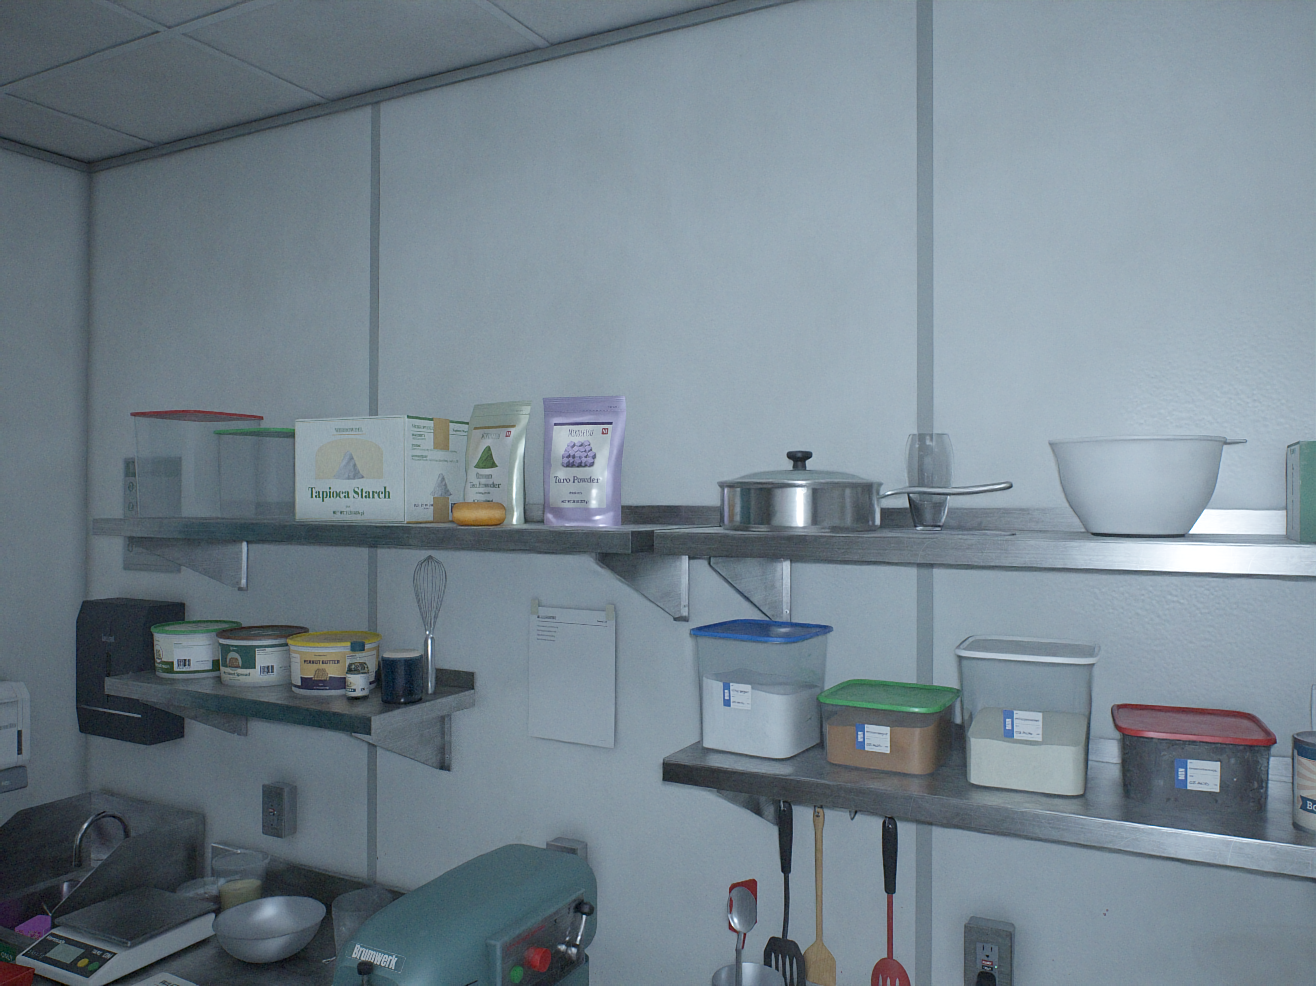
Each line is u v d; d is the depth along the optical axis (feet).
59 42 6.513
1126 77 4.982
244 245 7.980
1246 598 4.722
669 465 6.171
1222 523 4.757
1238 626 4.736
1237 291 4.749
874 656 5.561
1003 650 4.652
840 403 5.664
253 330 7.922
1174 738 4.171
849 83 5.653
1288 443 4.647
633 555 5.588
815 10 5.751
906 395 5.489
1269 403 4.684
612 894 6.337
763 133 5.897
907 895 5.463
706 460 6.054
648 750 6.224
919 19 5.467
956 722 5.349
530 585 6.651
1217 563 3.833
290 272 7.733
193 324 8.262
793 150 5.808
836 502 4.799
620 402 5.842
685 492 6.118
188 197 8.307
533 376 6.653
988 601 5.277
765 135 5.891
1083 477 4.314
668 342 6.181
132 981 6.384
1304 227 4.622
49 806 8.402
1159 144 4.910
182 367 8.322
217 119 7.875
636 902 6.256
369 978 4.658
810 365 5.750
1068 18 5.111
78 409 8.860
